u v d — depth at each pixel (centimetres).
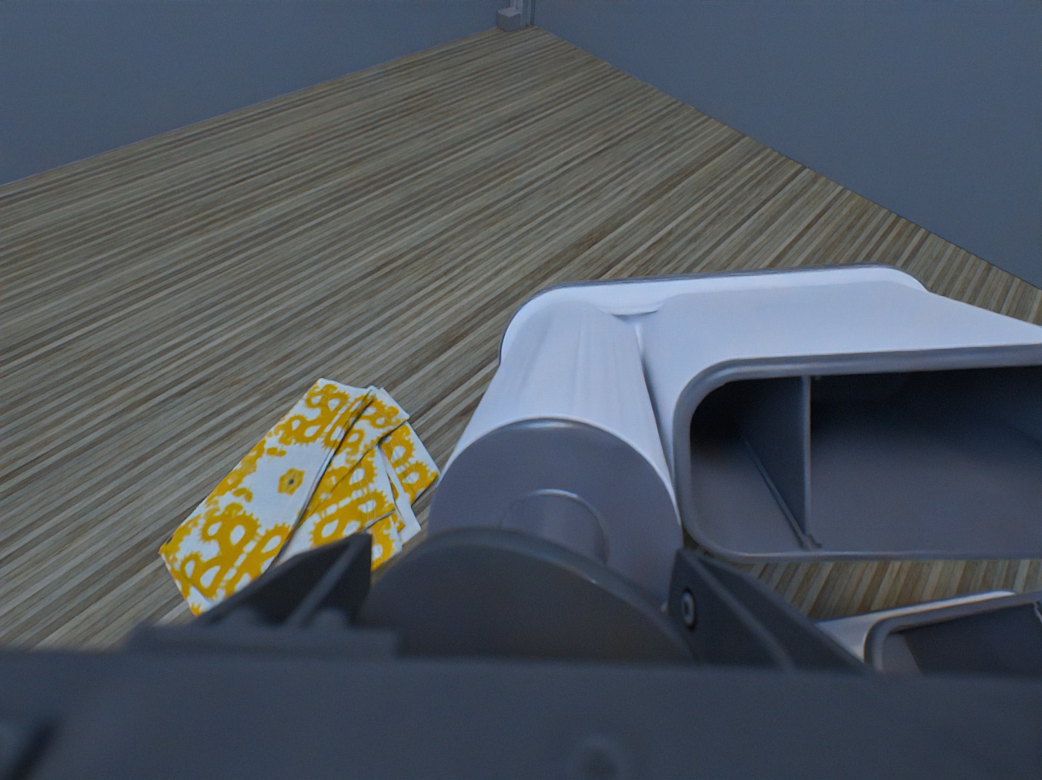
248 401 38.2
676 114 71.4
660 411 18.9
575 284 25.3
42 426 35.6
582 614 7.8
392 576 8.4
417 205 54.2
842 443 21.2
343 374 40.3
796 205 60.0
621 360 18.4
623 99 72.8
